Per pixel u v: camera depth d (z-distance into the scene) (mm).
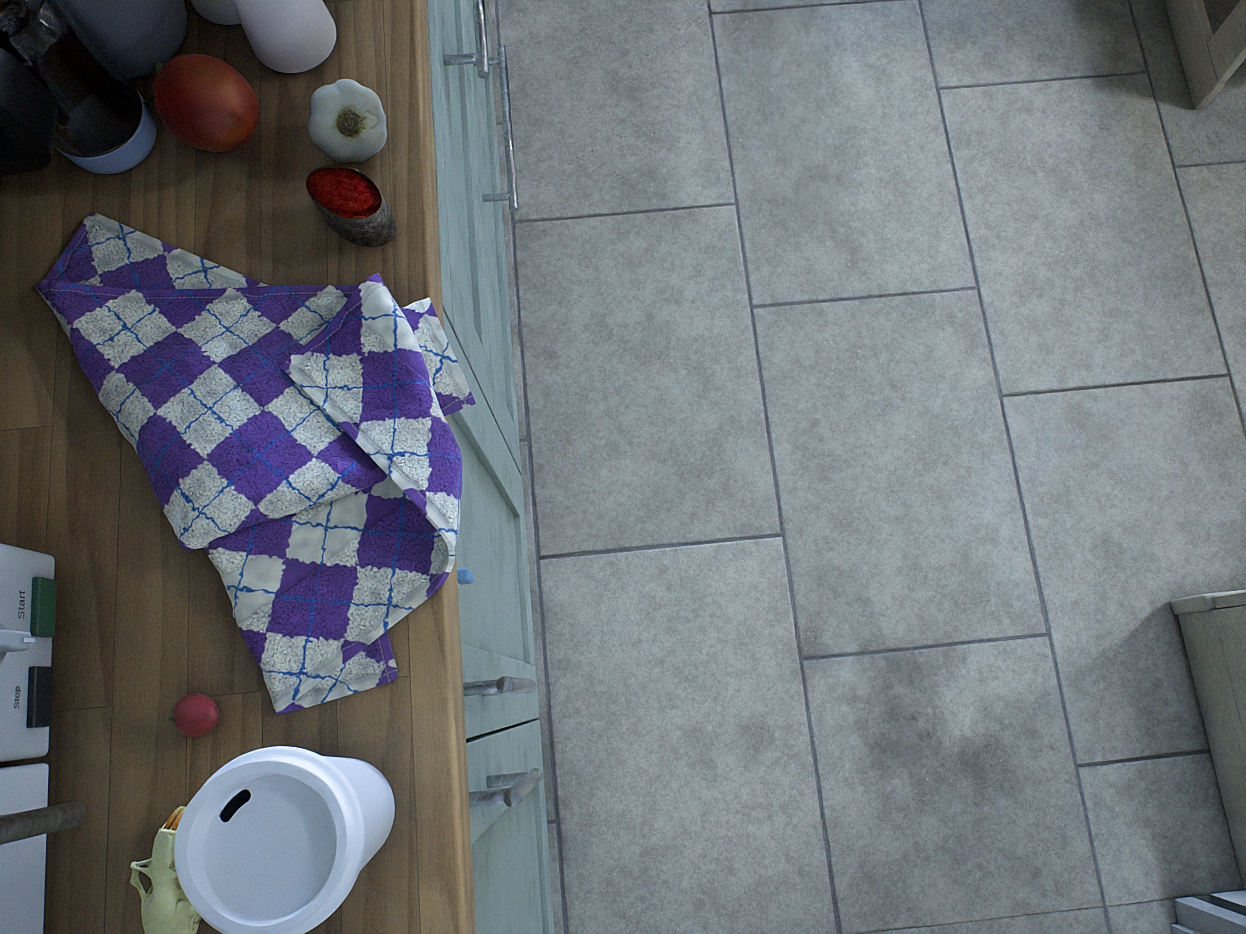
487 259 1123
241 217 581
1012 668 1413
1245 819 1319
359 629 513
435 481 515
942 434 1503
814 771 1375
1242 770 1316
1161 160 1629
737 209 1599
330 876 384
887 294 1563
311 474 511
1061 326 1550
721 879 1336
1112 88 1663
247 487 507
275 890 389
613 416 1504
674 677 1404
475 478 890
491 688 624
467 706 676
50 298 545
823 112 1645
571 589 1434
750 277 1567
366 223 547
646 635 1419
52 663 513
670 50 1672
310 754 403
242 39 612
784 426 1502
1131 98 1659
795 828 1354
